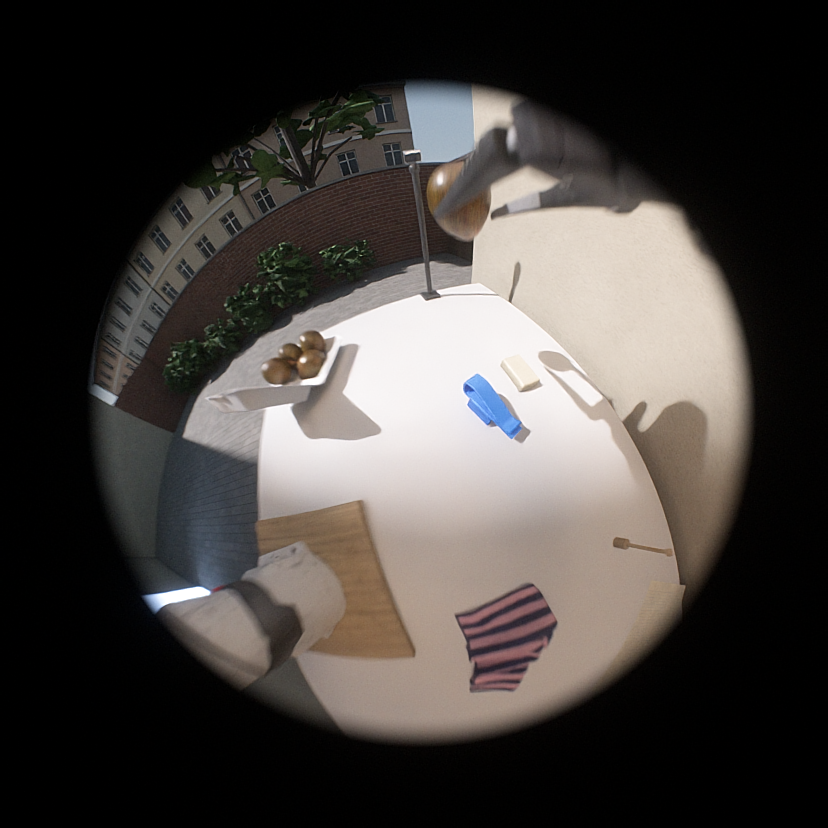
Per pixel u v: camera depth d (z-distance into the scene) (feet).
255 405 0.615
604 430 0.743
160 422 5.488
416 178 0.582
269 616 0.202
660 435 0.485
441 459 0.855
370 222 7.331
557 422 0.835
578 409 0.843
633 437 0.709
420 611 0.497
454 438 0.897
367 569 0.586
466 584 0.544
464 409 0.968
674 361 0.323
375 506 0.783
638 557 0.325
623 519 0.477
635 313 0.470
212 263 4.152
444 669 0.289
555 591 0.424
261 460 1.004
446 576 0.578
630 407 0.706
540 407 0.897
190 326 5.975
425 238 1.068
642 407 0.607
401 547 0.672
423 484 0.808
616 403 0.824
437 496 0.771
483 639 0.363
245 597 0.203
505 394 0.974
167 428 6.211
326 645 0.345
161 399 5.770
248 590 0.236
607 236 0.362
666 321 0.299
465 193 0.180
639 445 0.659
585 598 0.344
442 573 0.588
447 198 0.234
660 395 0.459
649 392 0.536
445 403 1.004
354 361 1.309
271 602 0.253
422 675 0.273
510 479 0.750
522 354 1.105
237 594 0.194
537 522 0.624
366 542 0.651
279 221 4.814
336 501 0.814
